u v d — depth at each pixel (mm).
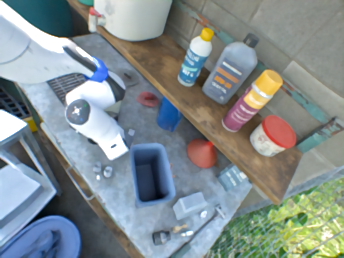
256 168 547
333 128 562
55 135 718
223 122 604
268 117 573
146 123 899
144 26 676
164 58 716
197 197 665
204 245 668
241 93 793
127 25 643
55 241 911
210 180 834
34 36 321
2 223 1036
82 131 480
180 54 770
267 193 523
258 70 702
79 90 525
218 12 698
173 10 826
